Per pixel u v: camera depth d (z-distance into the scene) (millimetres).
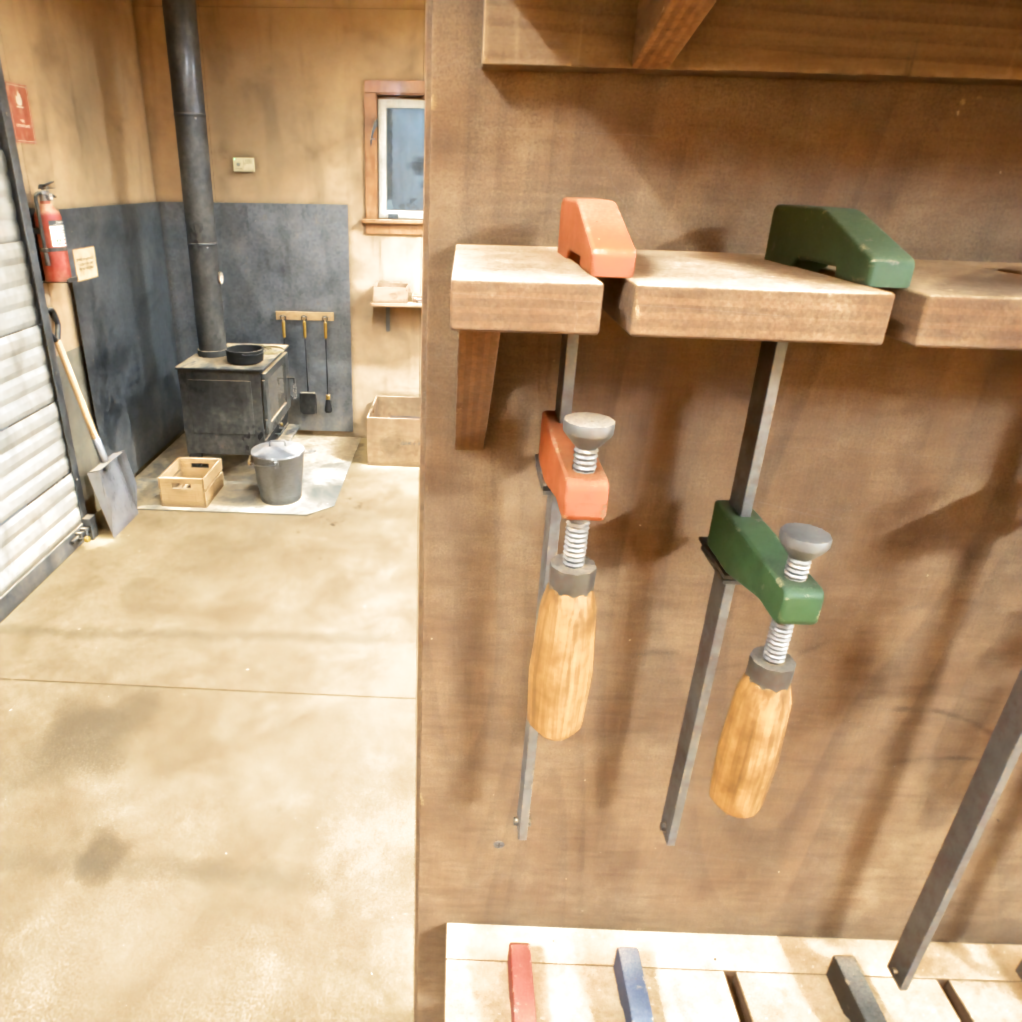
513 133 361
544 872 581
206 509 3635
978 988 565
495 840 567
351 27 3752
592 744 523
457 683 504
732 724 358
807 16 320
